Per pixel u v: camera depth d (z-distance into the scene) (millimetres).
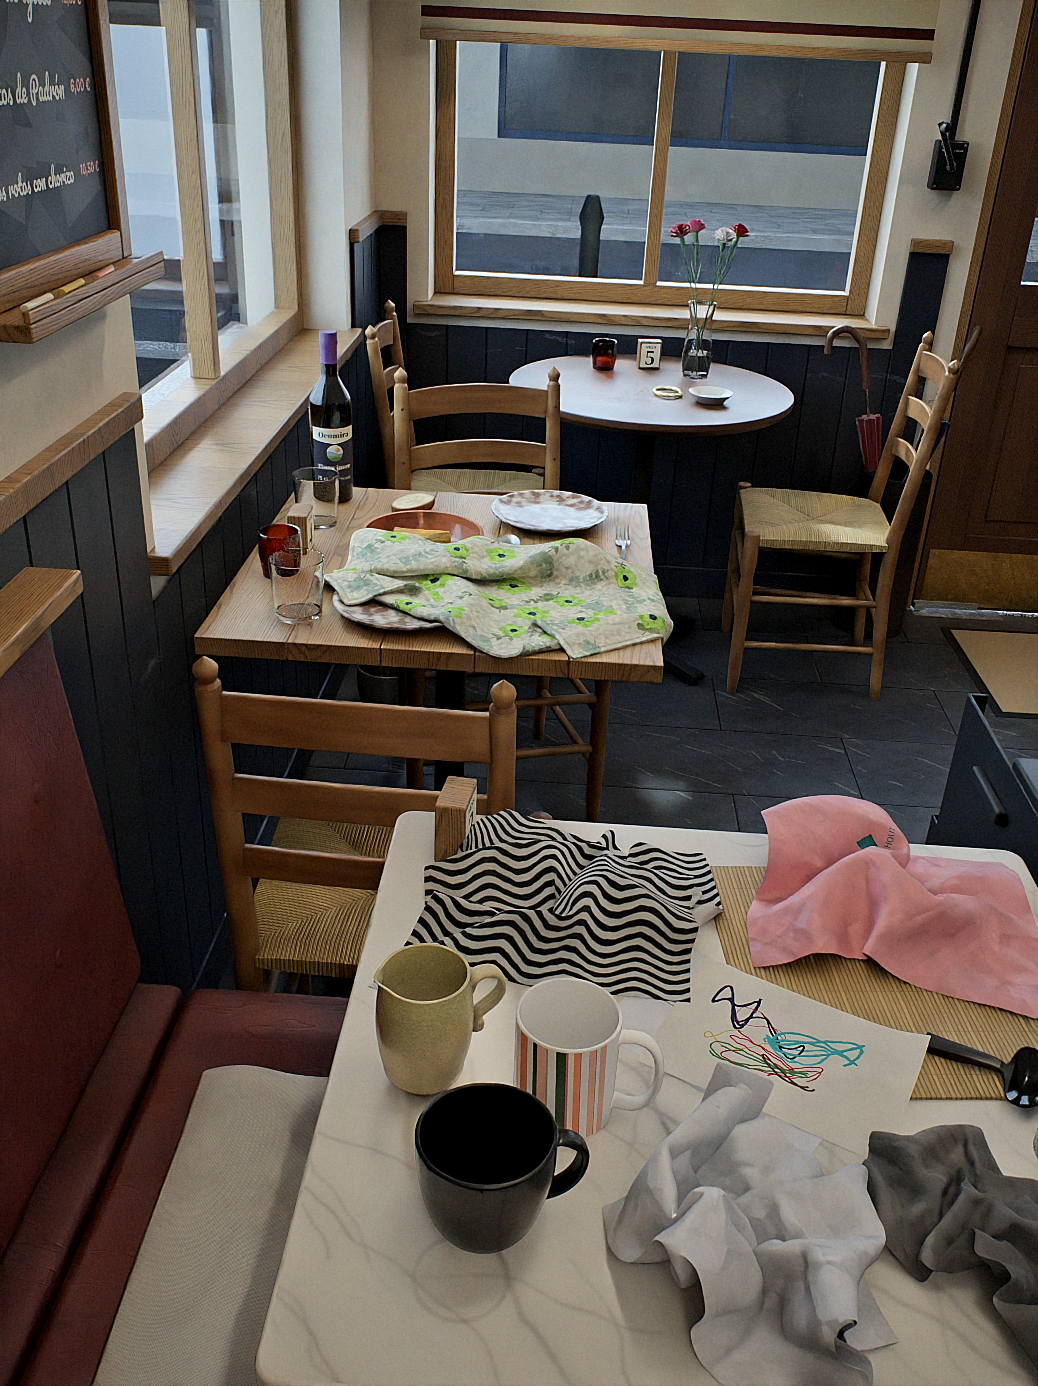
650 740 3028
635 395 3026
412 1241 871
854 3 3051
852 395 3519
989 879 1253
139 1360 1060
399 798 1410
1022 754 3045
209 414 2333
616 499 3700
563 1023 1001
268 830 2490
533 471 3436
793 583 3787
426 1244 869
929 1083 1022
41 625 1179
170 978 1914
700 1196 814
